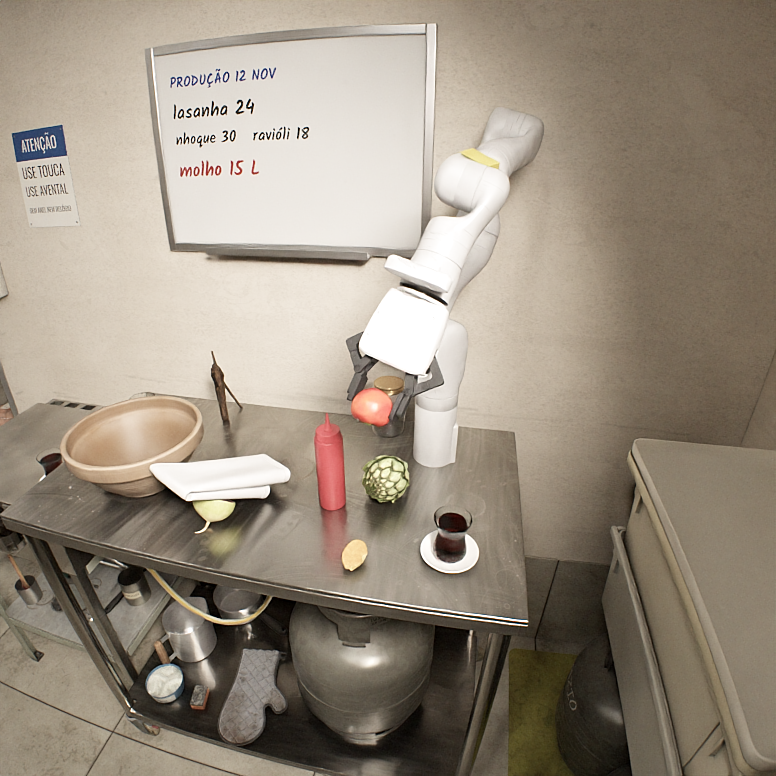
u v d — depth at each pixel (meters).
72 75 1.058
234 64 0.982
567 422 1.231
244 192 1.112
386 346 0.628
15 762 1.118
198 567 0.769
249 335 1.299
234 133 1.052
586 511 1.346
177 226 1.183
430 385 0.630
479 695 0.819
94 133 1.119
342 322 1.228
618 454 1.244
